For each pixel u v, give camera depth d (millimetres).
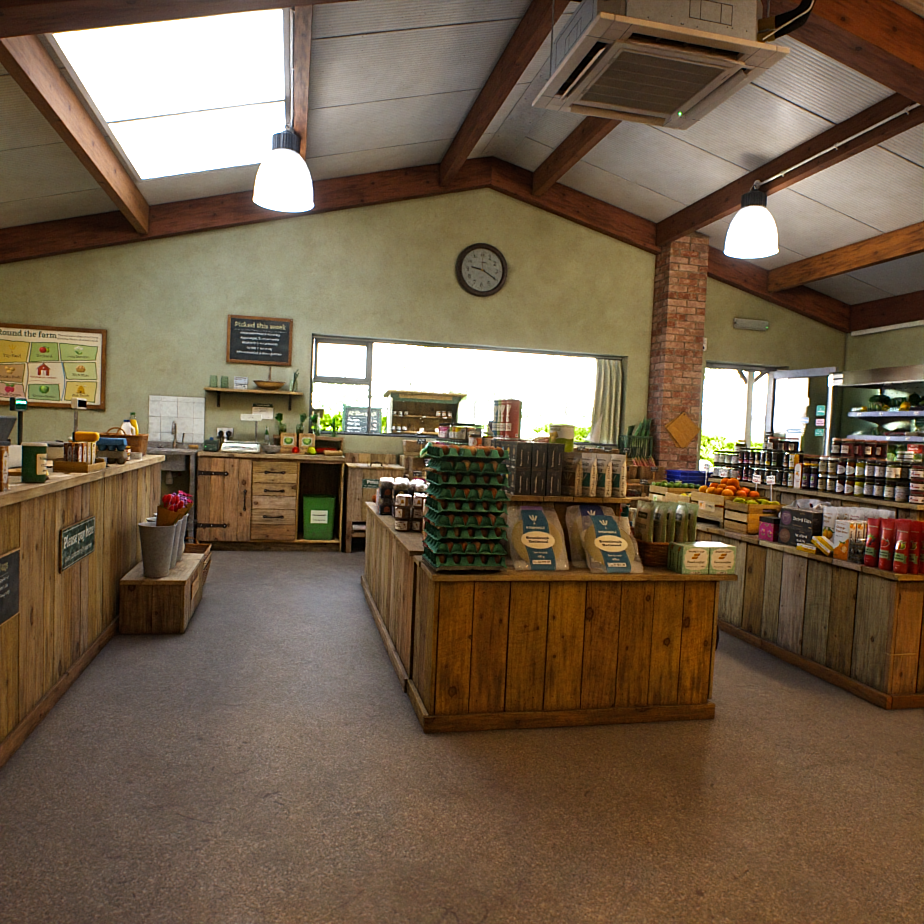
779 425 8742
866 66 4218
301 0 3536
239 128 5547
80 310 6915
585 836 2199
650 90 3828
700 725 3108
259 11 4016
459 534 2936
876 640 3492
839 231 6904
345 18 4321
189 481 7222
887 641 3422
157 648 3812
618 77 3698
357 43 4652
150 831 2112
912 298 7722
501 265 7765
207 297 7158
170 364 7120
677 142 6230
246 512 6746
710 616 3180
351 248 7431
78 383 6931
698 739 2959
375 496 5540
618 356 8258
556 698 3044
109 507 3859
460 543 2925
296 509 6878
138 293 7019
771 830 2273
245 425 7307
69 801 2251
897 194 5968
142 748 2646
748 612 4488
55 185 5902
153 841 2062
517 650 2996
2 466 2430
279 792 2380
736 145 5996
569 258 7940
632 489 7309
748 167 6277
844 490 4295
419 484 4475
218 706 3076
